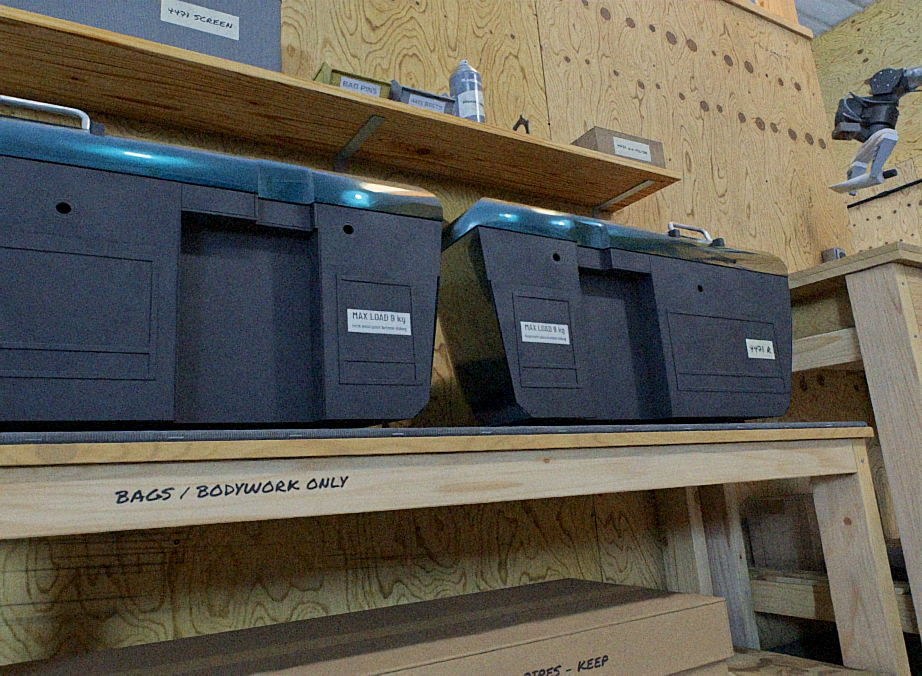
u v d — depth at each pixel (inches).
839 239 86.24
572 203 63.34
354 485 27.72
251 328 30.97
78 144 27.82
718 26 83.86
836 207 87.74
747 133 81.39
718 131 78.45
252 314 31.15
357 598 44.96
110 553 38.50
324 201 32.71
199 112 44.50
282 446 26.15
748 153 80.48
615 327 42.22
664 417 41.46
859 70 176.54
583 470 33.80
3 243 25.60
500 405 36.78
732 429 39.66
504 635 33.57
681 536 57.32
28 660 35.44
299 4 53.71
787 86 88.82
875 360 49.40
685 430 37.68
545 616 37.51
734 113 81.01
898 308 48.27
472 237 37.36
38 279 25.94
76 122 43.10
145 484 23.88
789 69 90.15
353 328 31.92
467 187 57.87
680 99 76.22
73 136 27.89
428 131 48.73
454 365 40.71
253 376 30.50
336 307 31.77
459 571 49.11
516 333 36.32
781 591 56.04
